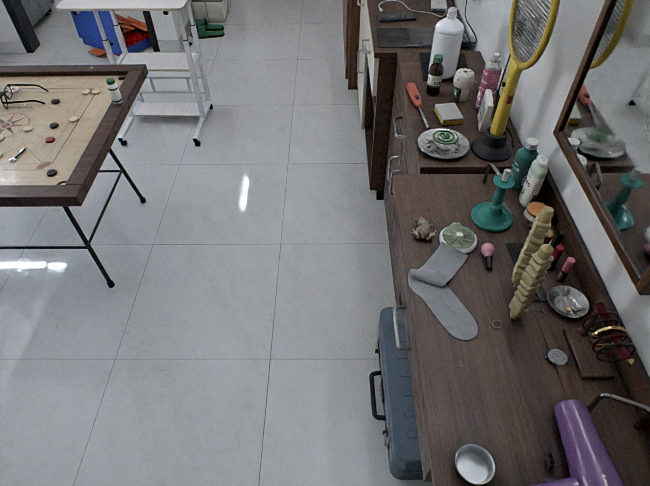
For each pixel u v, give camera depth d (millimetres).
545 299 1057
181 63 2701
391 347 1677
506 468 826
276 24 3892
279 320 1986
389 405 1543
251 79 3308
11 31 3506
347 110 3031
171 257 2226
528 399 908
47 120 1856
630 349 909
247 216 2402
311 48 3602
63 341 1934
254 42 3682
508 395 914
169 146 2804
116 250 2261
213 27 3820
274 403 1746
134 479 1579
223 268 2177
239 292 2085
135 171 2654
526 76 1417
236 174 2623
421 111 1542
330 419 1704
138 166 2683
